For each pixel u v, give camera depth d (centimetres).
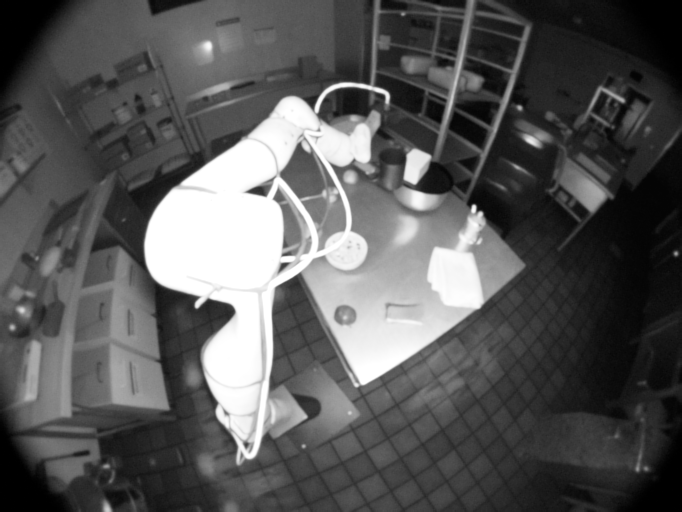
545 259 185.5
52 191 103.8
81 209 94.1
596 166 147.2
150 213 225.3
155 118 209.4
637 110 272.5
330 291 69.7
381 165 59.7
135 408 79.1
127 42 124.6
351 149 47.8
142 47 139.1
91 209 100.0
